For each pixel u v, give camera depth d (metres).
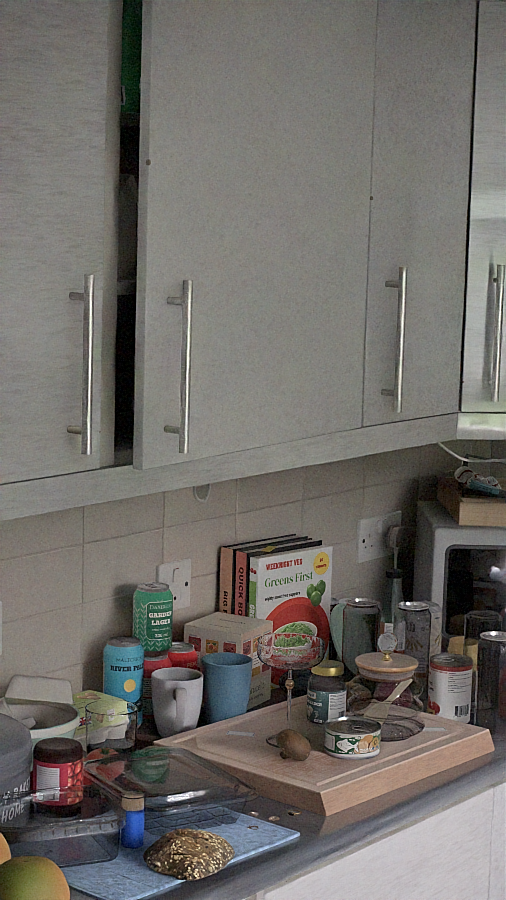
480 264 3.249
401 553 3.784
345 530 3.615
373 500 3.680
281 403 2.837
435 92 3.108
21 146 2.370
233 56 2.633
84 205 2.474
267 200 2.745
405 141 3.054
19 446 2.430
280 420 2.840
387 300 3.066
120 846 2.506
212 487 3.273
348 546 3.630
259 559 3.238
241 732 2.932
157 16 2.476
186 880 2.403
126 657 2.996
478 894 2.961
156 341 2.553
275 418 2.828
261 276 2.754
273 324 2.795
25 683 2.770
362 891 2.686
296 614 3.321
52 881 2.183
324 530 3.559
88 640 3.062
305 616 3.337
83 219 2.476
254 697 3.189
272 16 2.704
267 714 3.035
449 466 3.892
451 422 3.276
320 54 2.824
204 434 2.674
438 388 3.222
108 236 2.547
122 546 3.103
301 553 3.309
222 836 2.555
